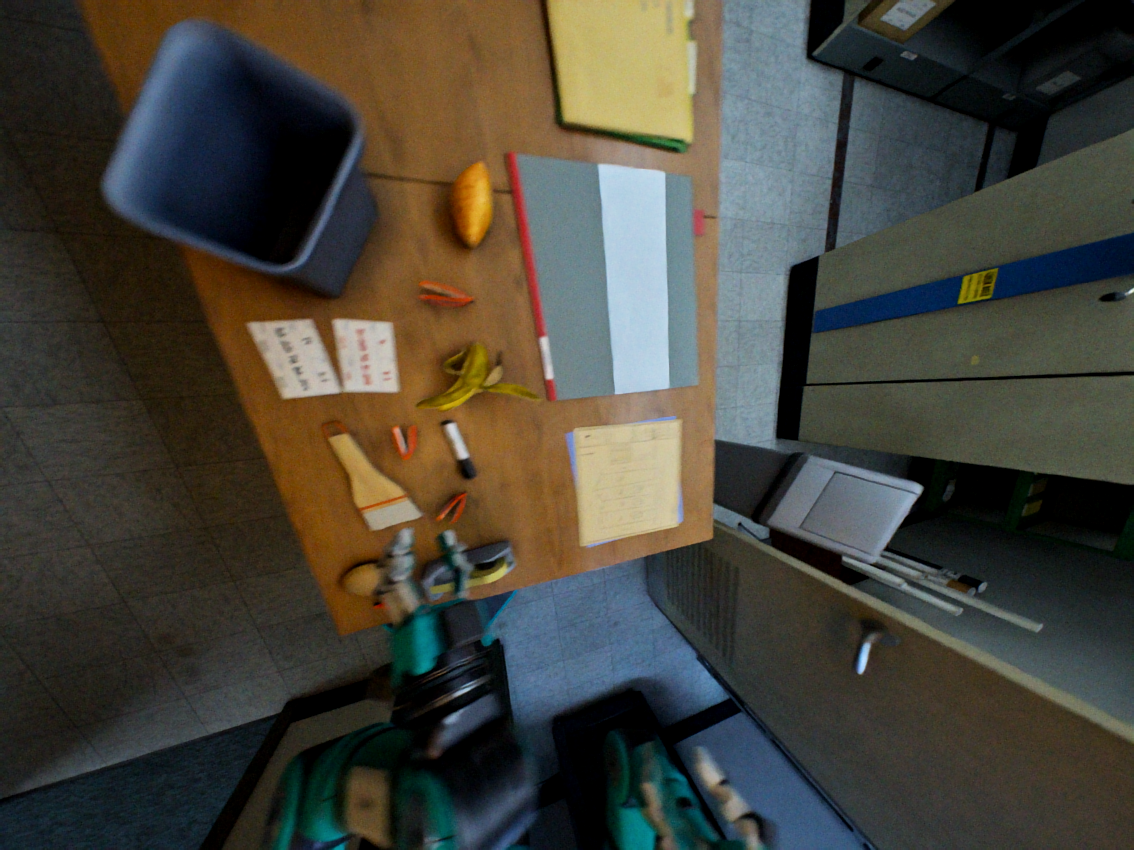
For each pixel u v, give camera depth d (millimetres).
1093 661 1189
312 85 244
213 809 1257
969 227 995
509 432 497
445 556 331
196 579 1056
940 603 1335
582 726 1661
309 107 258
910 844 688
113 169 221
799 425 1638
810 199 1483
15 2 695
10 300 791
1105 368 829
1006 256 941
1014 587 1602
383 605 483
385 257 394
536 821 1686
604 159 448
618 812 452
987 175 1836
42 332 820
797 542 1791
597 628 1689
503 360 469
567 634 1632
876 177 1578
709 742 1995
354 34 339
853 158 1507
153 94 220
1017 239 917
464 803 163
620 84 423
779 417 1736
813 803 1678
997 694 515
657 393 568
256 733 1241
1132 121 1539
